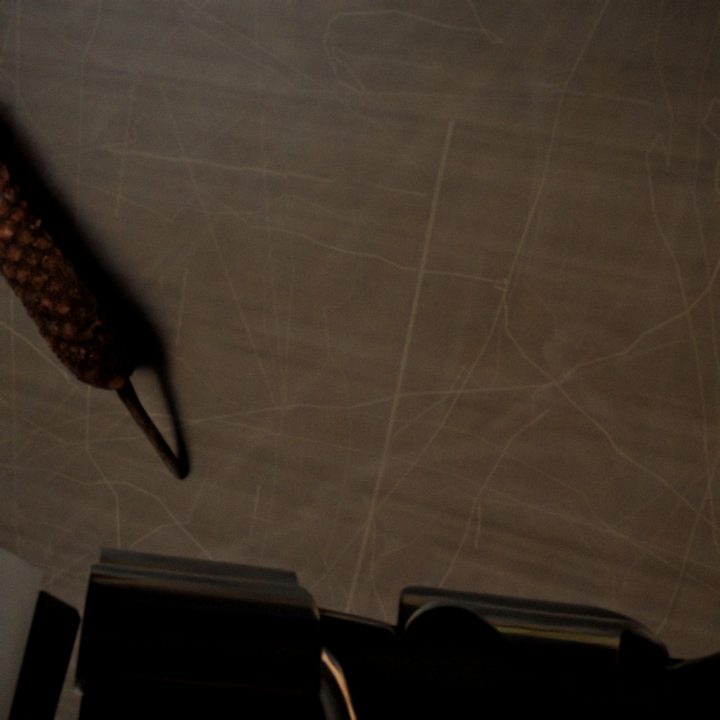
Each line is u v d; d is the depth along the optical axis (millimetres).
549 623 66
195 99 211
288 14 200
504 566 205
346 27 197
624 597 197
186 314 221
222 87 208
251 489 223
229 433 223
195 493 229
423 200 197
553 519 200
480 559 207
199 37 208
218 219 214
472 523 206
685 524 191
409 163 197
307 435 216
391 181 199
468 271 197
